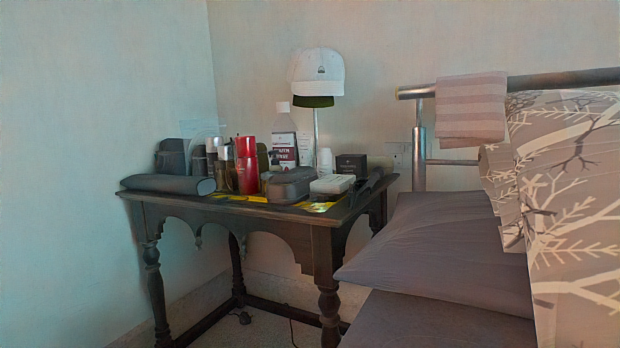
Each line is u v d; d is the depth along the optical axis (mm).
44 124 832
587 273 308
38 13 813
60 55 858
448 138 817
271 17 1156
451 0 875
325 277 667
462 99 780
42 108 827
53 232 858
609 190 349
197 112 1269
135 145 1050
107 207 979
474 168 921
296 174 723
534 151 449
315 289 1259
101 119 955
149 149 1094
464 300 421
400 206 772
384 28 973
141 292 1087
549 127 460
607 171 365
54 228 860
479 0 844
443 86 796
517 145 478
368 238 1123
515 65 831
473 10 854
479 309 456
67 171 882
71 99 884
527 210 400
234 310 1368
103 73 955
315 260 672
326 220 611
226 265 1445
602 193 351
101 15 944
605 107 437
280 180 692
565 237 346
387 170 932
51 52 840
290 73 938
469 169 927
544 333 303
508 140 868
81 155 911
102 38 949
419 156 865
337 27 1044
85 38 909
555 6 772
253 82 1245
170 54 1153
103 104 958
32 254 820
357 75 1039
